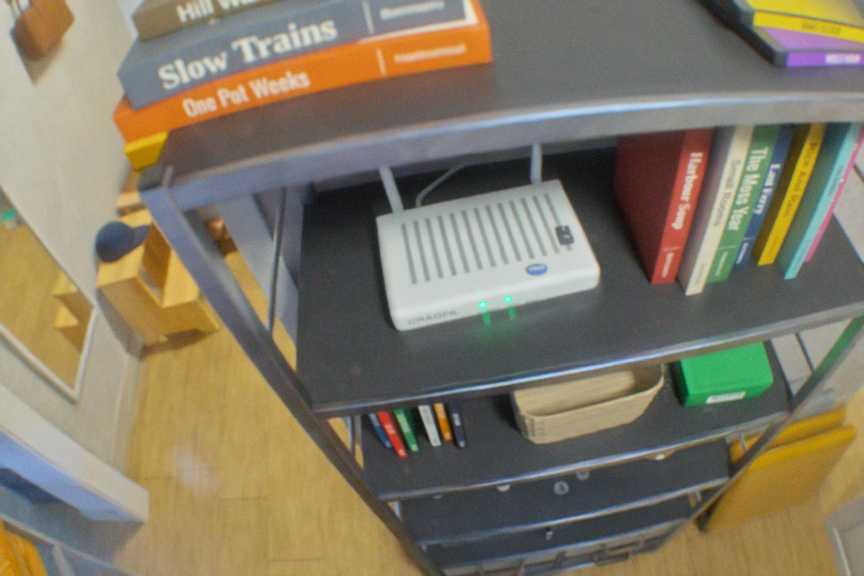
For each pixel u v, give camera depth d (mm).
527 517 984
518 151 692
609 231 596
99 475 1582
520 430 774
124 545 1743
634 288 550
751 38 310
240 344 416
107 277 1933
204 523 1782
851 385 1560
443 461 762
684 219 474
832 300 505
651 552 1536
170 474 1905
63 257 1780
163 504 1834
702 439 722
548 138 295
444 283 538
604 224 603
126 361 2126
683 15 342
